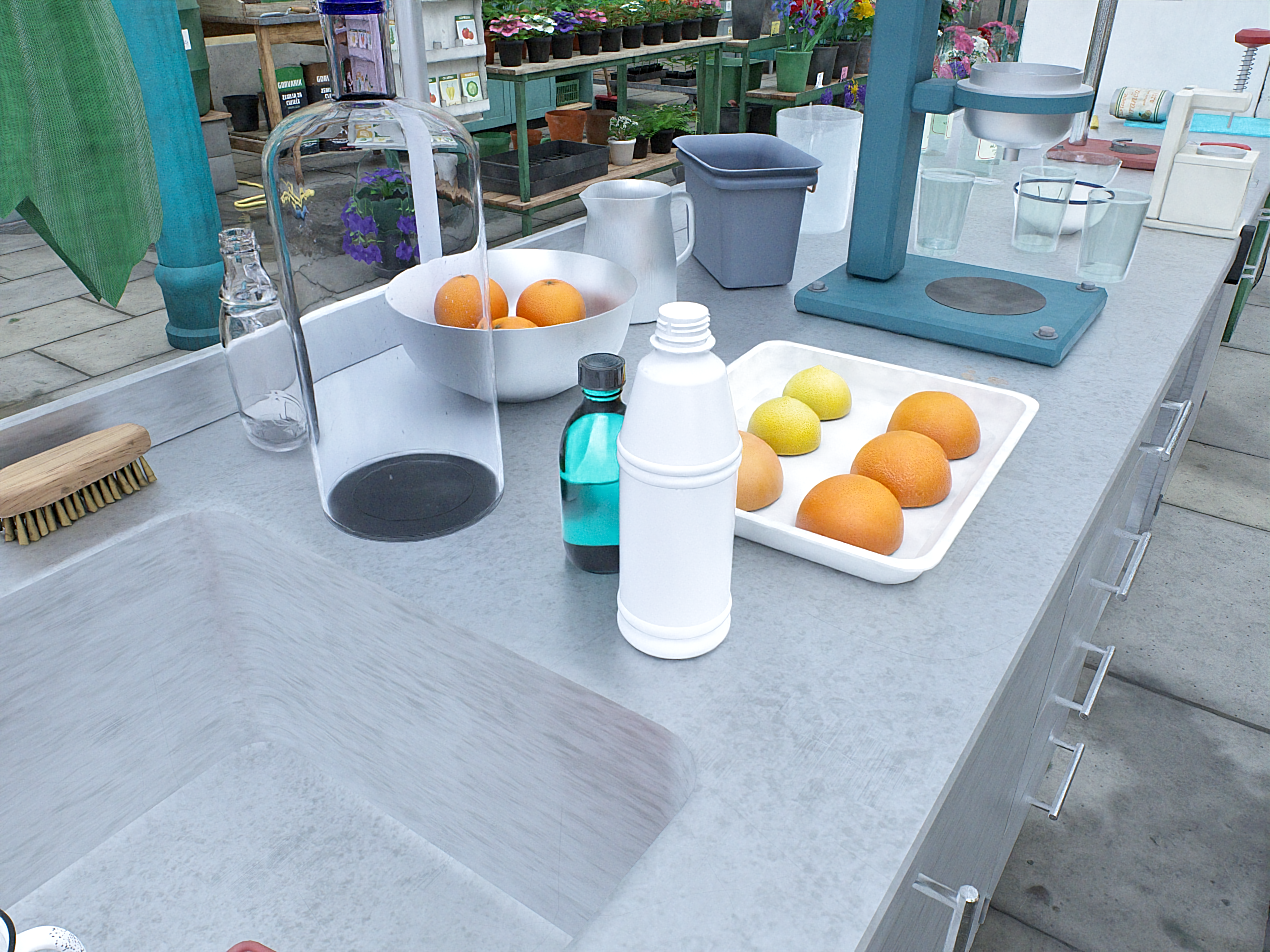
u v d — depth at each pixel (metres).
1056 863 1.469
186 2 4.745
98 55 0.580
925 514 0.683
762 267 1.108
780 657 0.551
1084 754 1.664
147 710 0.714
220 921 0.657
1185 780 1.613
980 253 1.245
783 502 0.697
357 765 0.739
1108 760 1.652
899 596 0.602
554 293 0.873
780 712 0.513
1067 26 2.348
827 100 4.918
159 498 0.706
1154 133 1.993
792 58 4.999
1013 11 7.863
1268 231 1.931
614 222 0.973
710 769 0.478
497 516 0.684
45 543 0.654
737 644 0.561
